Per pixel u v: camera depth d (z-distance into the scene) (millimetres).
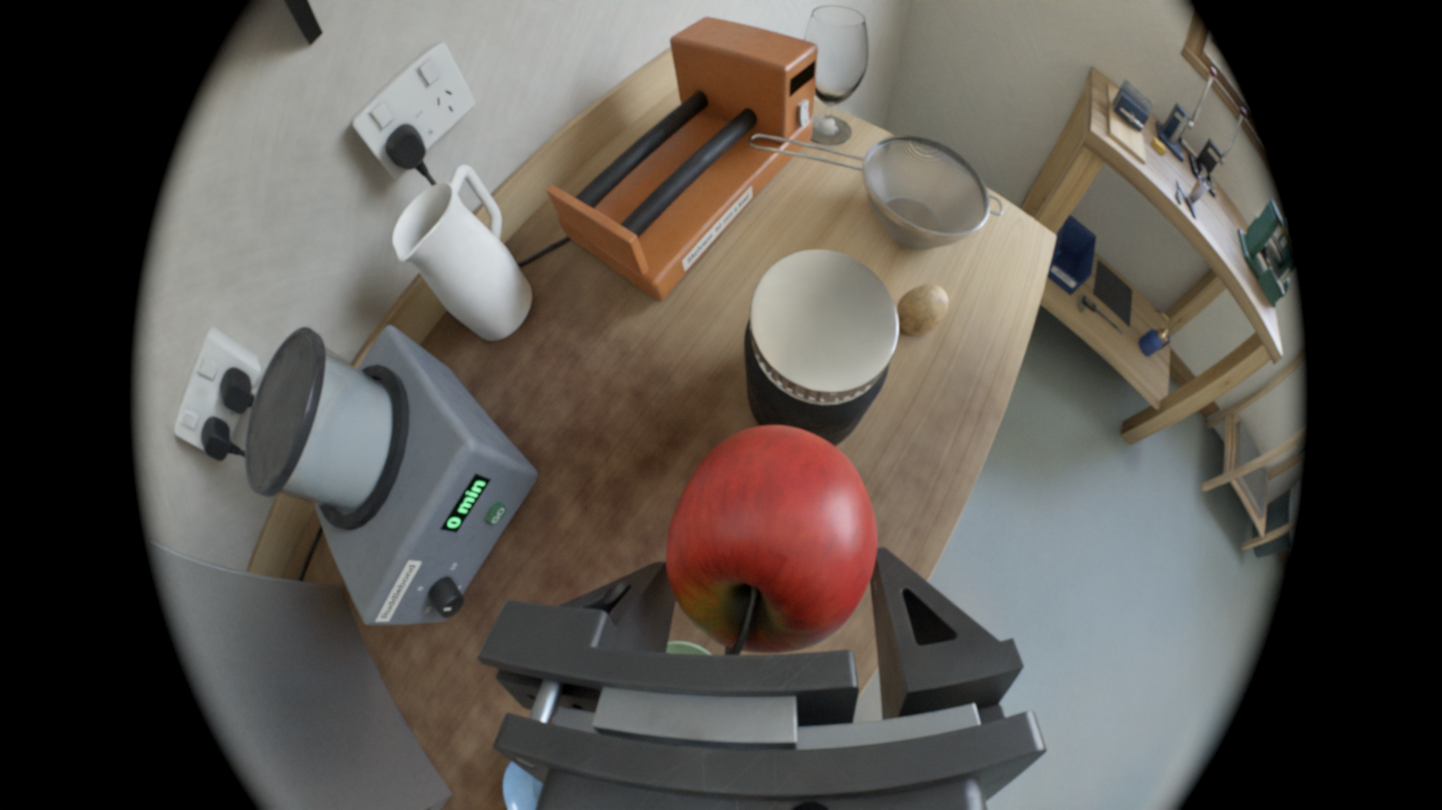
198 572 132
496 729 265
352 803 145
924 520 296
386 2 195
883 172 396
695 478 114
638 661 70
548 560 317
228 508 241
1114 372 1178
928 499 301
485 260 330
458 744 260
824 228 409
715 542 96
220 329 192
